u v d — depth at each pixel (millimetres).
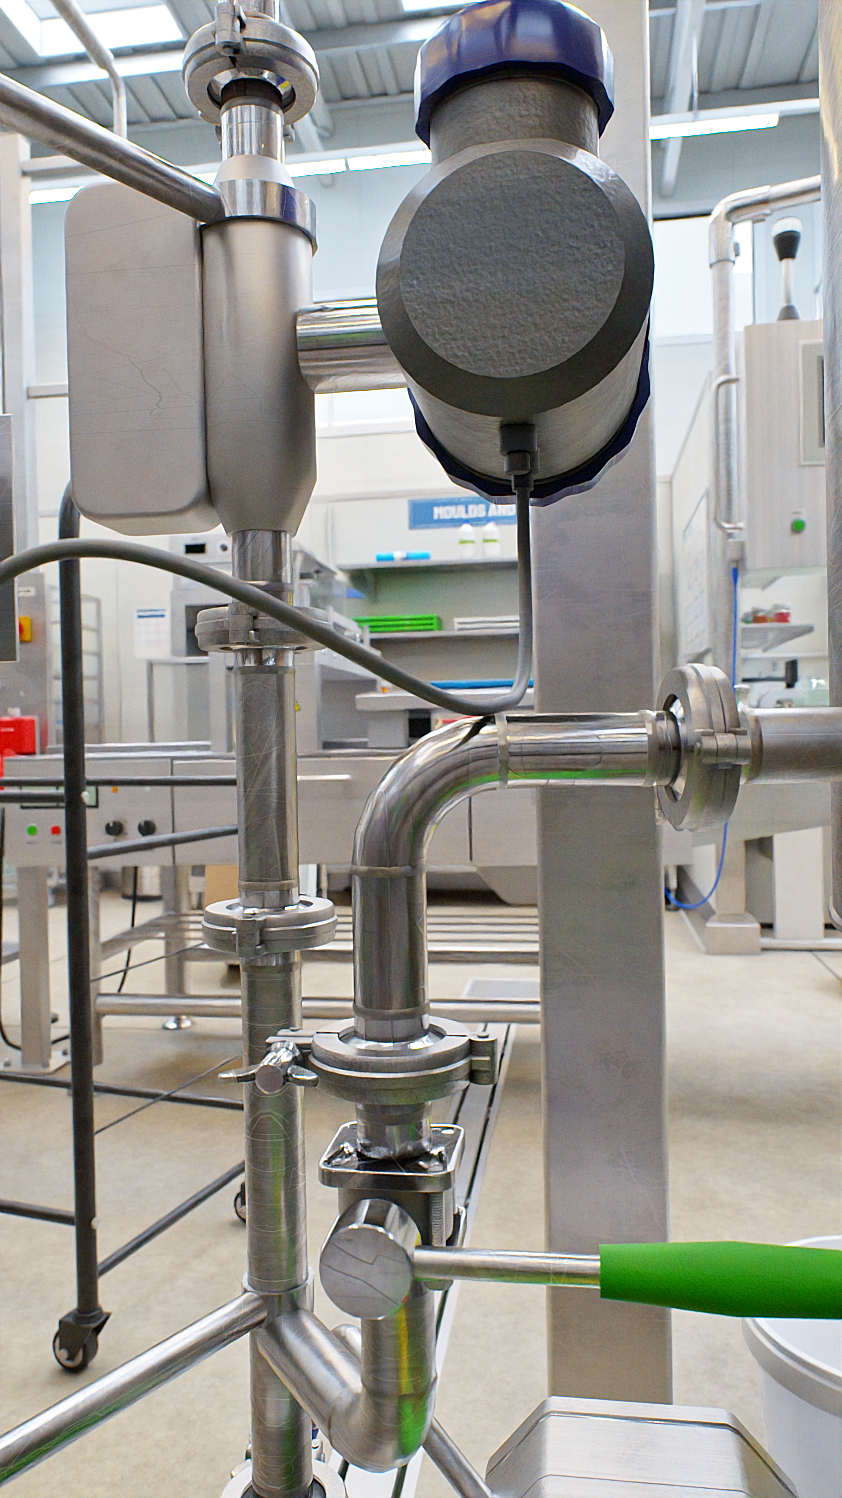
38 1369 1502
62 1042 3140
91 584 6398
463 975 3906
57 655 6438
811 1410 1055
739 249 2355
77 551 327
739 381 2267
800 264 9656
